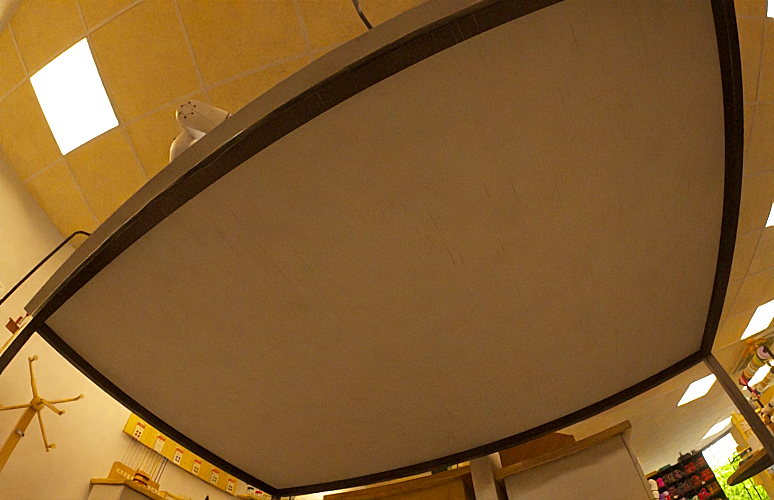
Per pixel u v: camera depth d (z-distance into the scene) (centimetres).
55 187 190.4
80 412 174.5
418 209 61.2
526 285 71.3
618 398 97.5
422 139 54.3
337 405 93.4
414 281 69.8
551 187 59.1
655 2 39.9
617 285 72.5
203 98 169.9
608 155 55.5
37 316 71.0
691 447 521.8
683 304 77.9
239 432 103.6
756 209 212.7
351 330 76.8
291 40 156.9
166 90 165.2
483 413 98.7
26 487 117.5
